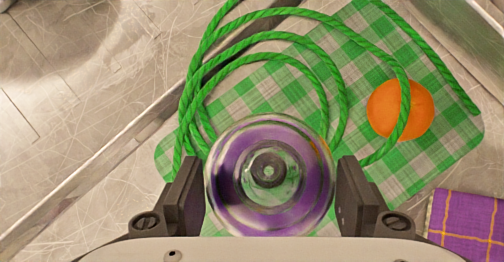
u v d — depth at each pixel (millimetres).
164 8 403
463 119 374
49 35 404
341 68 385
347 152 374
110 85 394
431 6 353
